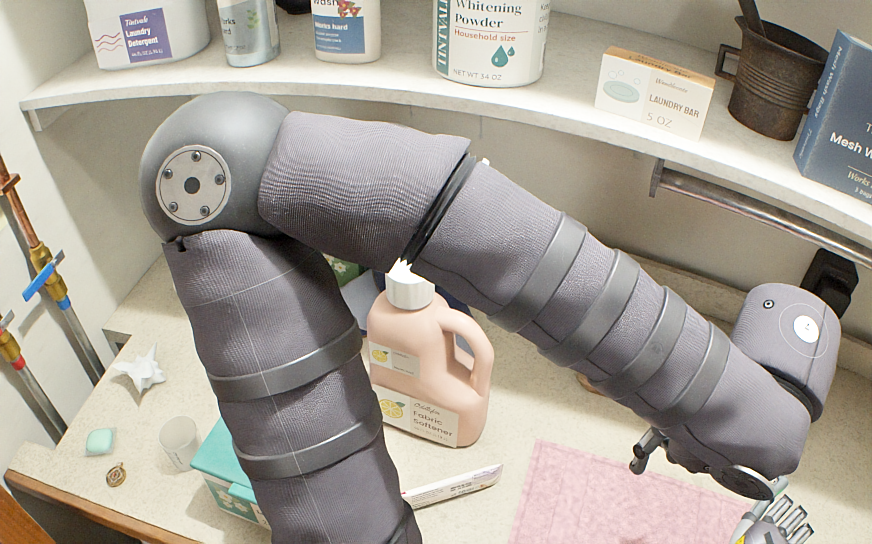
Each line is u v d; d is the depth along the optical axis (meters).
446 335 0.771
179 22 0.571
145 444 0.914
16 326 0.824
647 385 0.328
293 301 0.316
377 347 0.786
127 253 1.034
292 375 0.331
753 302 0.368
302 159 0.270
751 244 0.945
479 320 1.033
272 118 0.274
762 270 0.979
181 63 0.617
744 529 0.679
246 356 0.323
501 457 0.905
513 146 0.955
